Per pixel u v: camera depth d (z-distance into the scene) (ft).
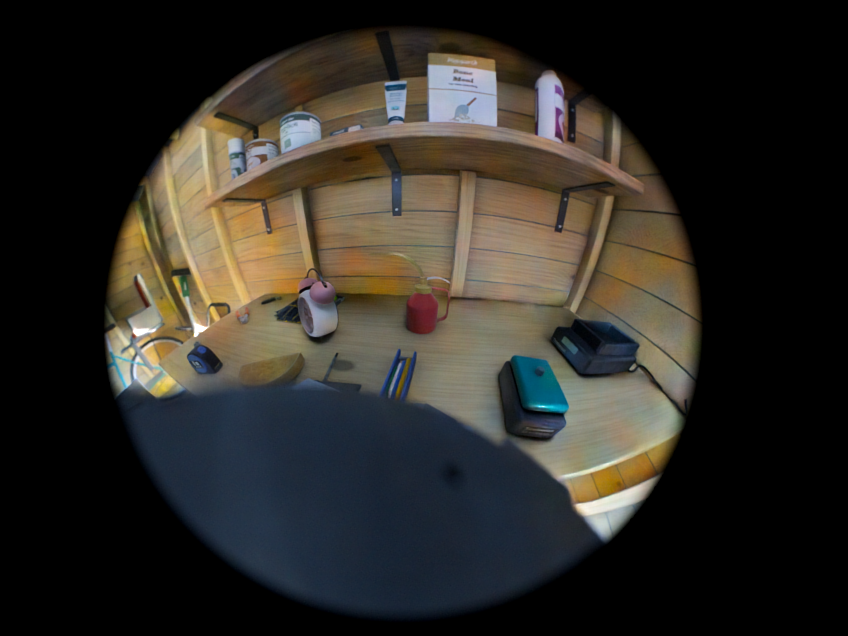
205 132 0.855
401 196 1.396
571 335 0.922
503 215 1.465
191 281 2.661
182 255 2.258
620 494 0.519
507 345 1.116
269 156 0.929
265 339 1.208
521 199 1.331
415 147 0.832
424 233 1.720
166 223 1.791
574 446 0.464
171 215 1.691
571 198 1.166
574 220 1.279
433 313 1.181
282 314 1.549
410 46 0.397
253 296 2.578
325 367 0.963
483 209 1.476
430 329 1.249
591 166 0.529
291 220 1.780
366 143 0.756
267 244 1.992
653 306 0.700
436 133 0.667
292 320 1.454
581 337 0.875
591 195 0.911
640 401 0.506
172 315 3.378
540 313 1.562
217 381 0.775
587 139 0.742
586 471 0.364
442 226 1.649
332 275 2.155
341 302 1.831
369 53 0.445
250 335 1.258
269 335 1.261
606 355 0.708
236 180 0.861
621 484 0.599
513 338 1.187
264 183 1.027
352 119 1.095
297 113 0.673
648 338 0.747
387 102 0.711
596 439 0.451
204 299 2.713
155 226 1.724
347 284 2.201
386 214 1.658
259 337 1.233
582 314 1.635
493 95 0.543
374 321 1.445
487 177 1.289
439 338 1.216
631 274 0.915
